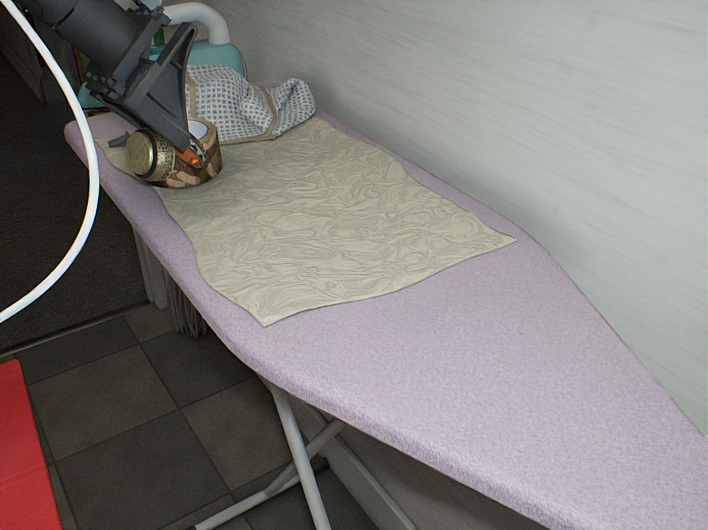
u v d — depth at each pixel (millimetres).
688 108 570
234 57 1134
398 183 830
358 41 948
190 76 982
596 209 685
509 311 617
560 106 683
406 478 1262
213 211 773
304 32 1066
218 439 1625
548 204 739
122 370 1829
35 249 2341
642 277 664
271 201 793
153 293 2056
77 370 1830
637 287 672
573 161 691
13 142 3106
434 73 831
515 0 689
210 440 1623
